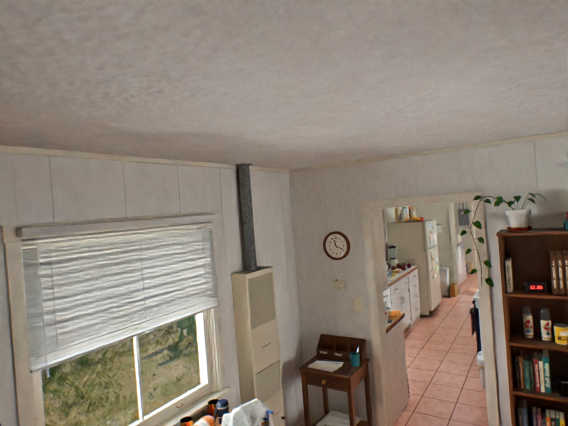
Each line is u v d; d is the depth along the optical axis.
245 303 2.944
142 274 2.292
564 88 1.504
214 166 2.901
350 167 3.452
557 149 2.650
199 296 2.651
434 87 1.350
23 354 1.779
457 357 5.107
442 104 1.609
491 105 1.700
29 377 1.794
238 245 3.107
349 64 1.073
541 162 2.701
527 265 2.745
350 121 1.806
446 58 1.082
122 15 0.730
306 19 0.795
